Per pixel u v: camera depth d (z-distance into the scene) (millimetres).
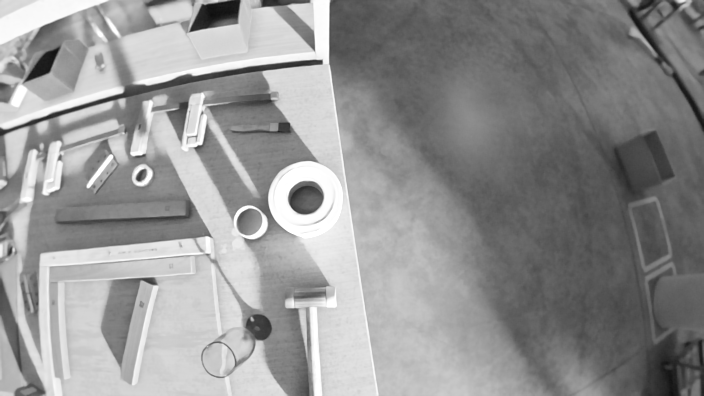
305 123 642
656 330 1471
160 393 431
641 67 2350
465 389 1287
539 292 1474
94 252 469
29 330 422
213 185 580
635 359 1396
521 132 1770
